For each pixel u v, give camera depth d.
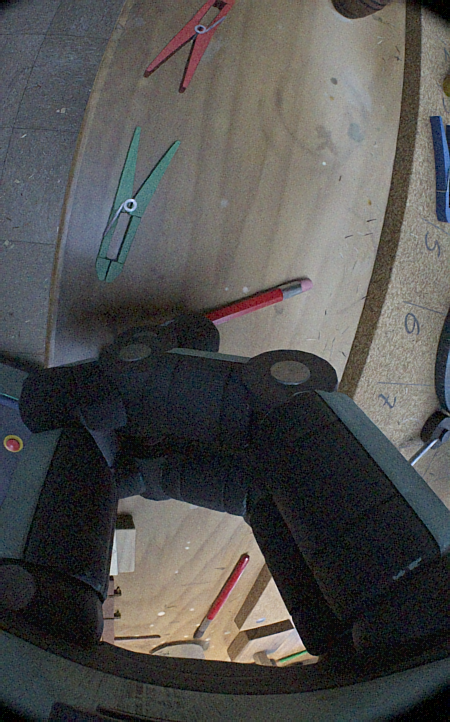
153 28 0.122
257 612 0.298
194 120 0.148
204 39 0.124
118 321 0.175
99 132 0.138
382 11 0.140
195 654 0.302
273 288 0.191
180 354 0.095
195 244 0.172
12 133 0.699
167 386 0.089
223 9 0.118
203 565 0.265
